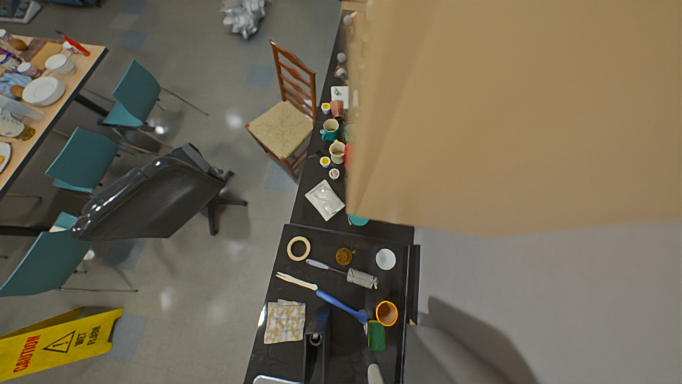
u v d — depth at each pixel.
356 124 0.145
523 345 0.345
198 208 1.428
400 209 0.356
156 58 2.569
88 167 1.424
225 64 2.537
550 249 0.325
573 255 0.291
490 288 0.440
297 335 0.848
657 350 0.203
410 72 0.096
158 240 1.860
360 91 0.115
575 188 0.177
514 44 0.077
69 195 1.997
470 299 0.500
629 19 0.065
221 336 1.624
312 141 1.158
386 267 0.906
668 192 0.158
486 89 0.098
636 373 0.215
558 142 0.125
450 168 0.181
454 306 0.563
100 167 1.503
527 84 0.092
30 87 1.435
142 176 0.916
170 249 1.835
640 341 0.215
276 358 0.835
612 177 0.151
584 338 0.263
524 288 0.359
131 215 0.999
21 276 1.072
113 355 1.584
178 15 2.822
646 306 0.215
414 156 0.171
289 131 1.679
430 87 0.102
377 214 0.432
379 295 0.909
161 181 0.994
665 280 0.205
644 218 0.214
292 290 0.915
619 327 0.233
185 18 2.803
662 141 0.110
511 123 0.116
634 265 0.229
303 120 1.723
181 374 1.546
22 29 2.735
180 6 2.882
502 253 0.422
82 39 2.675
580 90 0.090
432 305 0.693
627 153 0.124
